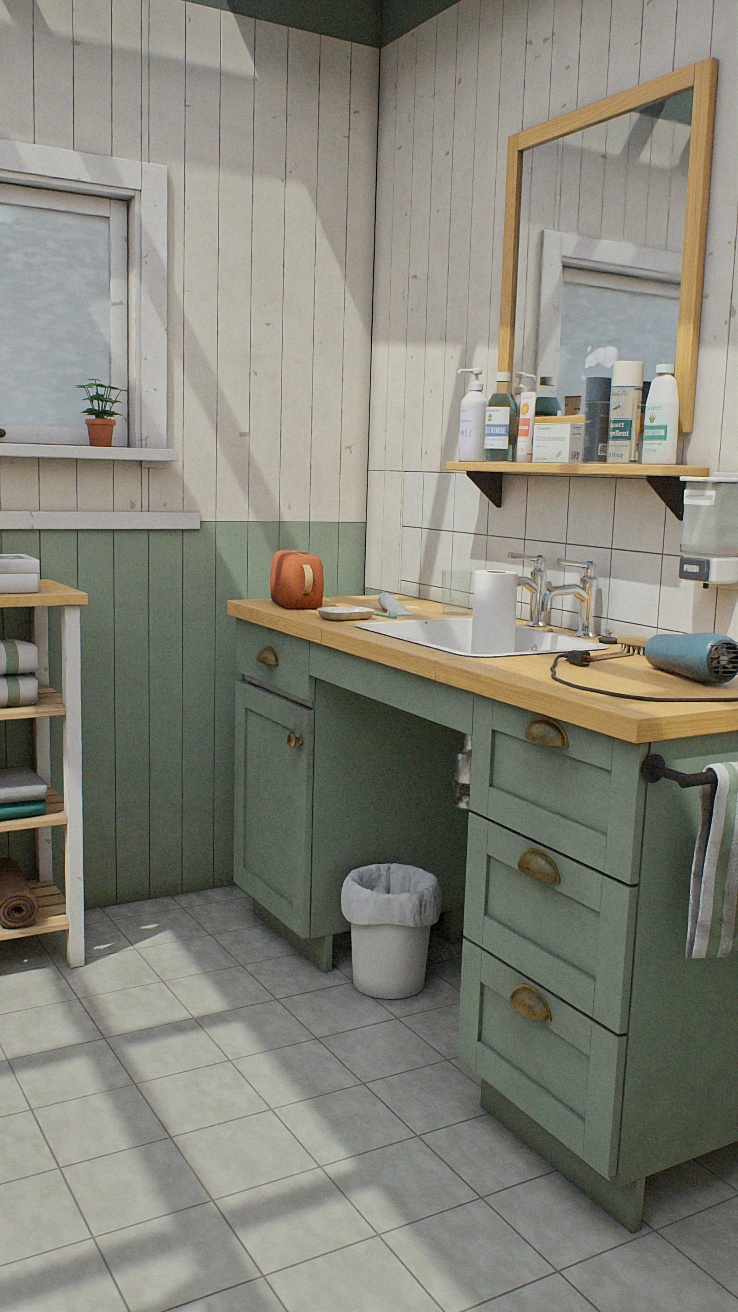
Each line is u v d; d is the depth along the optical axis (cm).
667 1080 176.4
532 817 185.0
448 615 269.5
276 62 292.2
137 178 277.9
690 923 163.8
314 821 260.4
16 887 263.2
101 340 286.8
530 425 245.9
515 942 191.0
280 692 271.9
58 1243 172.0
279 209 299.0
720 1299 164.1
